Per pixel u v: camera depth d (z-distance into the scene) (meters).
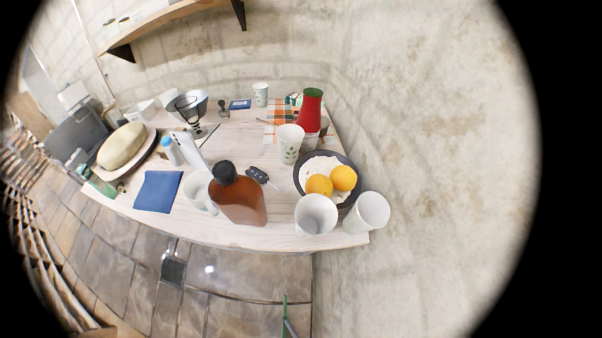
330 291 0.471
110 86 0.679
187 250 0.928
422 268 0.120
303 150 0.461
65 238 0.635
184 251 0.919
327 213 0.261
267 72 0.694
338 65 0.550
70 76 0.496
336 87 0.610
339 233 0.292
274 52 0.614
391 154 0.269
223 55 0.630
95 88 0.658
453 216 0.096
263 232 0.310
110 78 0.631
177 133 0.322
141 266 0.757
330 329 0.328
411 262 0.149
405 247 0.178
